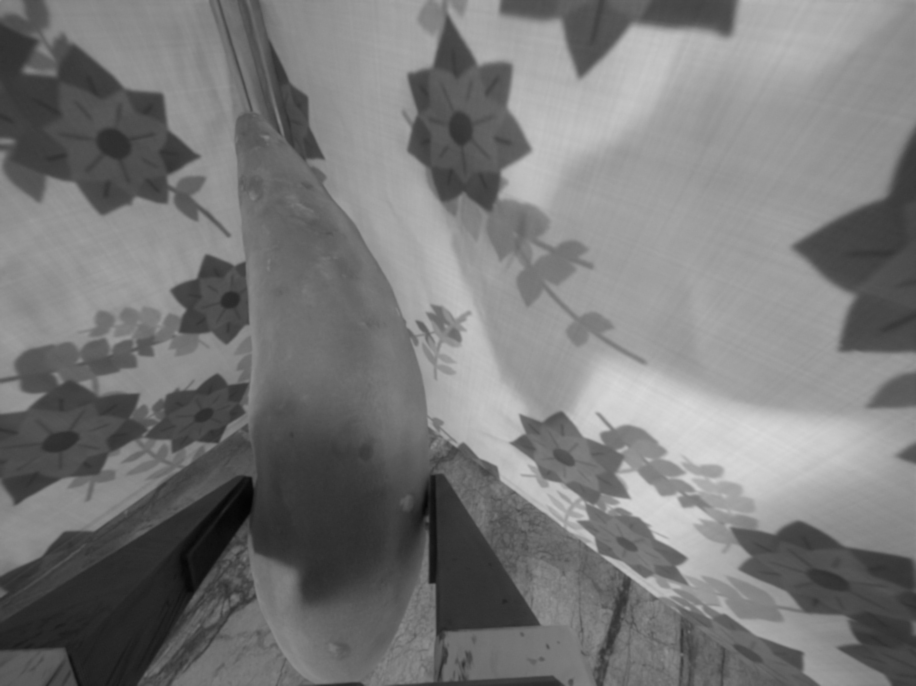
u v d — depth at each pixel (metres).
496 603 0.072
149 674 0.246
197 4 0.197
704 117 0.115
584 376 0.210
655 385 0.184
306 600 0.092
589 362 0.202
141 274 0.238
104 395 0.256
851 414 0.137
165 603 0.081
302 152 0.256
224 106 0.229
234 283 0.292
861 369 0.127
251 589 0.282
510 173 0.167
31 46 0.161
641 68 0.118
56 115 0.177
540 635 0.063
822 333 0.128
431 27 0.152
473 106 0.160
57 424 0.242
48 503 0.262
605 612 0.289
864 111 0.095
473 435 0.339
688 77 0.112
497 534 0.323
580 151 0.144
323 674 0.103
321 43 0.192
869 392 0.129
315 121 0.230
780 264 0.124
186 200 0.238
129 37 0.183
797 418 0.150
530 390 0.249
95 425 0.261
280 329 0.098
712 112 0.114
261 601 0.098
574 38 0.124
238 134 0.111
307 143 0.247
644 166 0.133
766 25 0.097
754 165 0.114
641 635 0.281
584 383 0.213
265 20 0.208
